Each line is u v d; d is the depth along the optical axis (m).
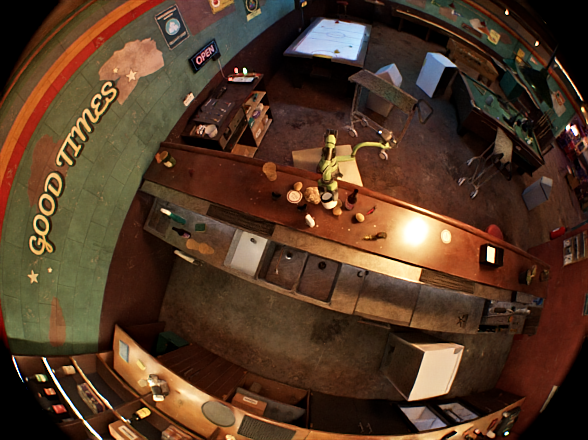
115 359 1.143
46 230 0.627
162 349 1.907
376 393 1.671
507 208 2.182
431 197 2.378
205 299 2.211
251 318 2.116
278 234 1.318
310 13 3.508
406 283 1.368
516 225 2.065
